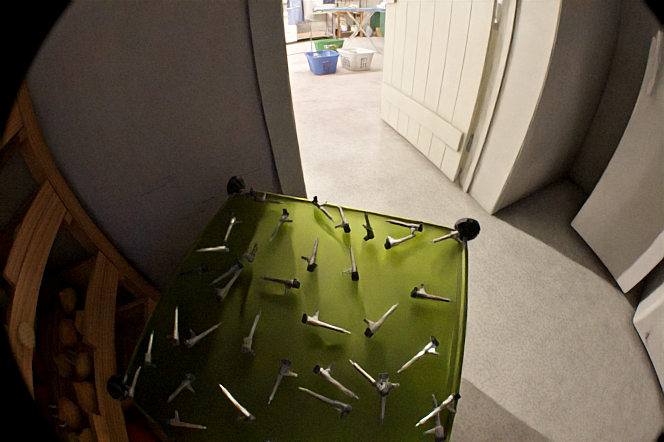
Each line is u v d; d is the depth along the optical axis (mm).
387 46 1331
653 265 554
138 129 280
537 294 852
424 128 1351
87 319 210
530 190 1229
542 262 955
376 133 1640
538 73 614
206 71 285
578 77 673
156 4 157
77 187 252
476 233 320
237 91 336
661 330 431
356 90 2263
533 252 994
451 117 1111
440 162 1330
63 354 170
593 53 584
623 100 758
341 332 236
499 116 878
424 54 1078
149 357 190
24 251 93
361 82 2461
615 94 799
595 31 477
